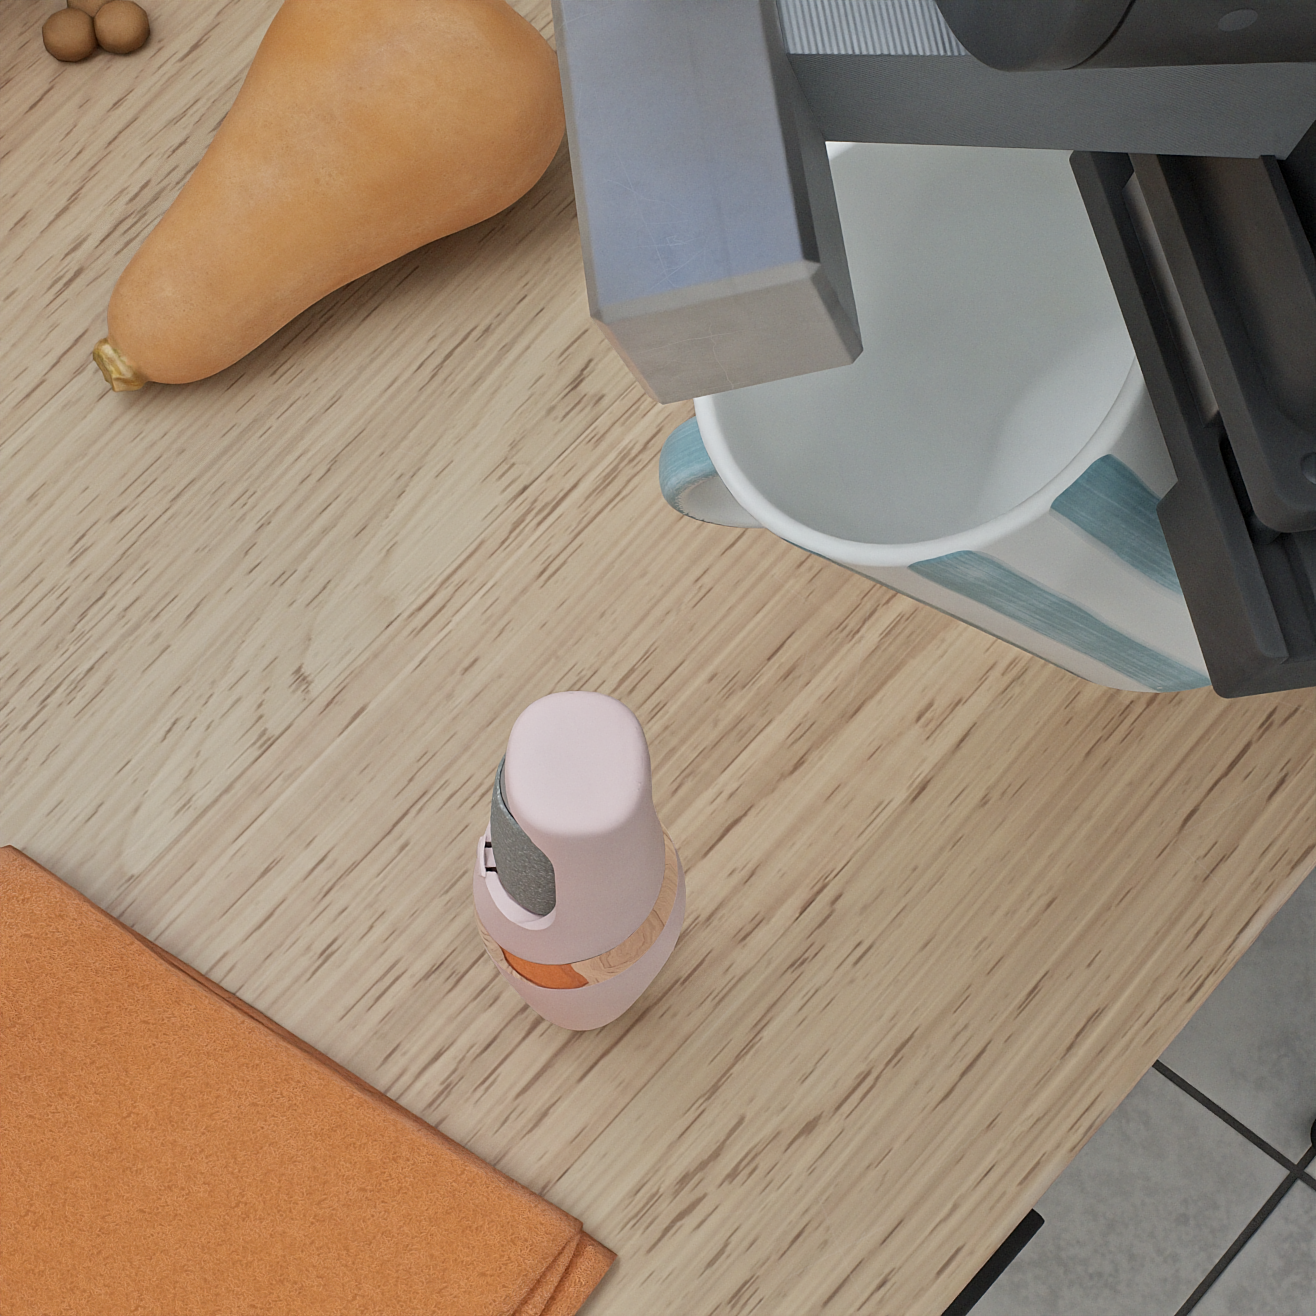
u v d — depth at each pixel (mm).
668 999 483
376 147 486
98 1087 461
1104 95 272
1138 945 489
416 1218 455
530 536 515
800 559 515
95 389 524
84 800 493
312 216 493
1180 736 504
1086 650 389
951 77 265
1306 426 297
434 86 481
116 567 510
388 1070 476
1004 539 334
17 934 461
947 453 429
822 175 263
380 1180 458
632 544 515
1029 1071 480
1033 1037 482
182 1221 454
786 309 250
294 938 485
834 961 486
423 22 480
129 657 503
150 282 498
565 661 506
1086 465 328
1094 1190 1354
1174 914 491
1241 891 493
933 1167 473
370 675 504
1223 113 280
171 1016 468
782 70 253
